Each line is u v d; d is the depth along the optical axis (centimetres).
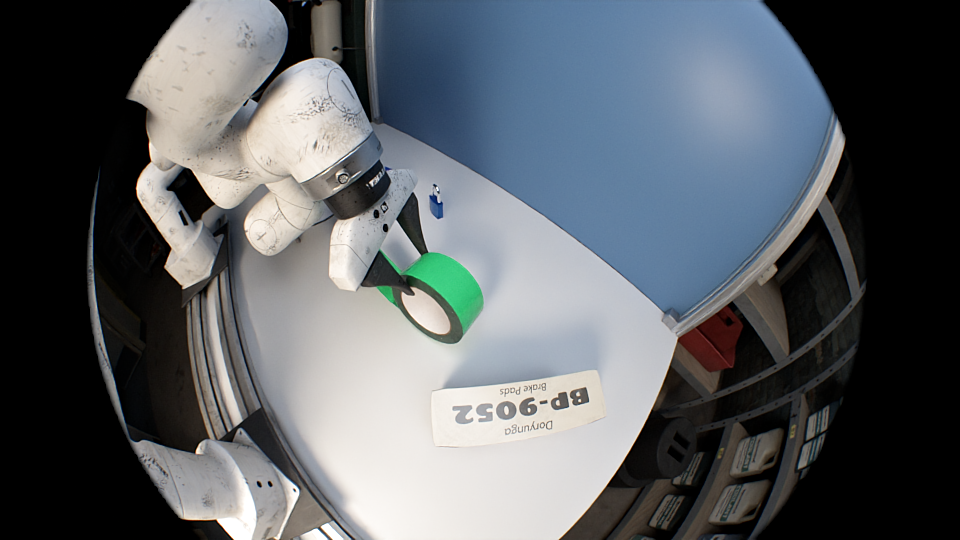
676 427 55.5
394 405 27.7
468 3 29.7
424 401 28.7
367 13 43.3
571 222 48.9
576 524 58.5
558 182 45.7
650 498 54.3
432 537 16.4
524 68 34.7
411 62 51.8
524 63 33.9
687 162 24.6
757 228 18.6
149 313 64.4
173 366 58.2
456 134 58.5
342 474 20.2
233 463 9.1
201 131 5.4
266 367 26.5
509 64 35.9
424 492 20.8
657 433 57.5
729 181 20.1
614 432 26.8
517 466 24.1
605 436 26.5
